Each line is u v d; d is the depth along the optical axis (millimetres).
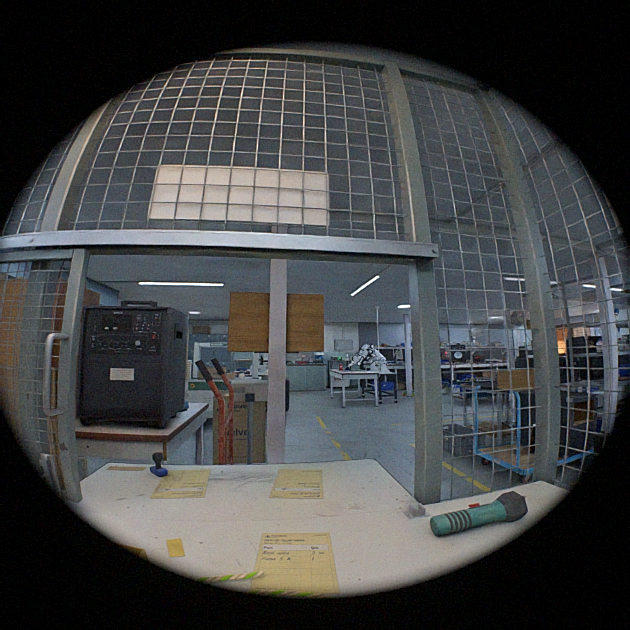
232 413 1455
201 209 535
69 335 425
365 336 8647
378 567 311
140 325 1245
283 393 1612
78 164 499
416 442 532
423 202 583
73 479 388
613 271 2869
